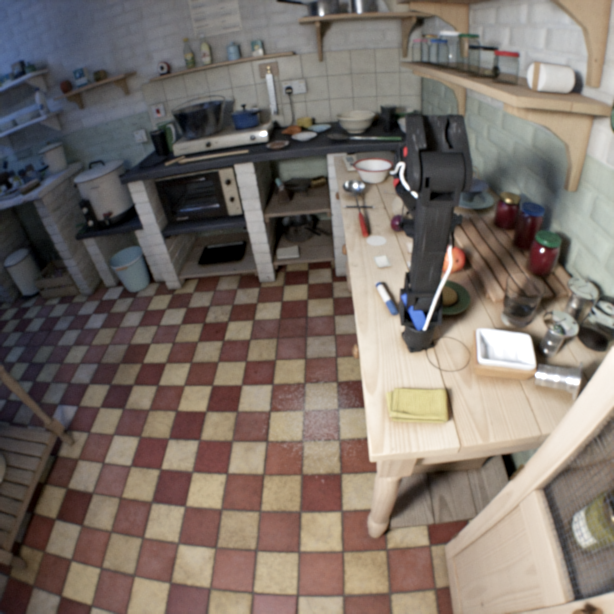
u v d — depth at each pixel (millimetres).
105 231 2159
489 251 882
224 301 2224
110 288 2519
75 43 1752
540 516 446
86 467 1394
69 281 2424
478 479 1025
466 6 1082
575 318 685
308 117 2093
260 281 2318
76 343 2073
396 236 1041
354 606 918
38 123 2093
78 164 2278
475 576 689
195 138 1899
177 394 1694
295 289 2232
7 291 2494
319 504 1217
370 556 1044
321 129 1928
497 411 561
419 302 635
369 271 916
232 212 2079
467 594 722
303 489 1272
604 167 625
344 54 1852
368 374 667
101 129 2163
